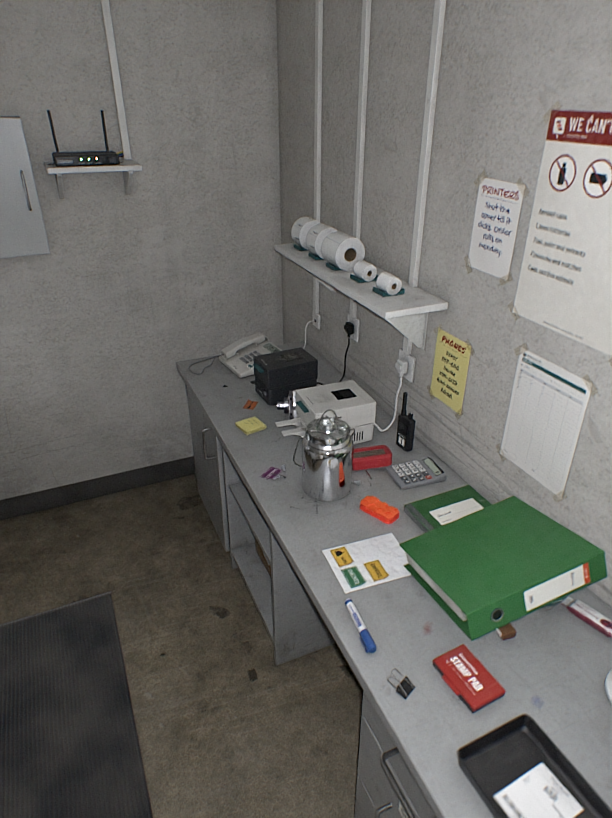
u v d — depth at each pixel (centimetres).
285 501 159.6
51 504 275.3
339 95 192.1
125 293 246.0
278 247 213.0
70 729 182.0
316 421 157.9
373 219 187.3
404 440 180.1
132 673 199.5
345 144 194.5
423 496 161.8
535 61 119.0
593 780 96.7
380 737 118.6
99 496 283.9
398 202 172.6
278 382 202.8
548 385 132.0
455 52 139.3
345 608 127.1
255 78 230.0
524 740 101.9
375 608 127.2
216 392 216.0
